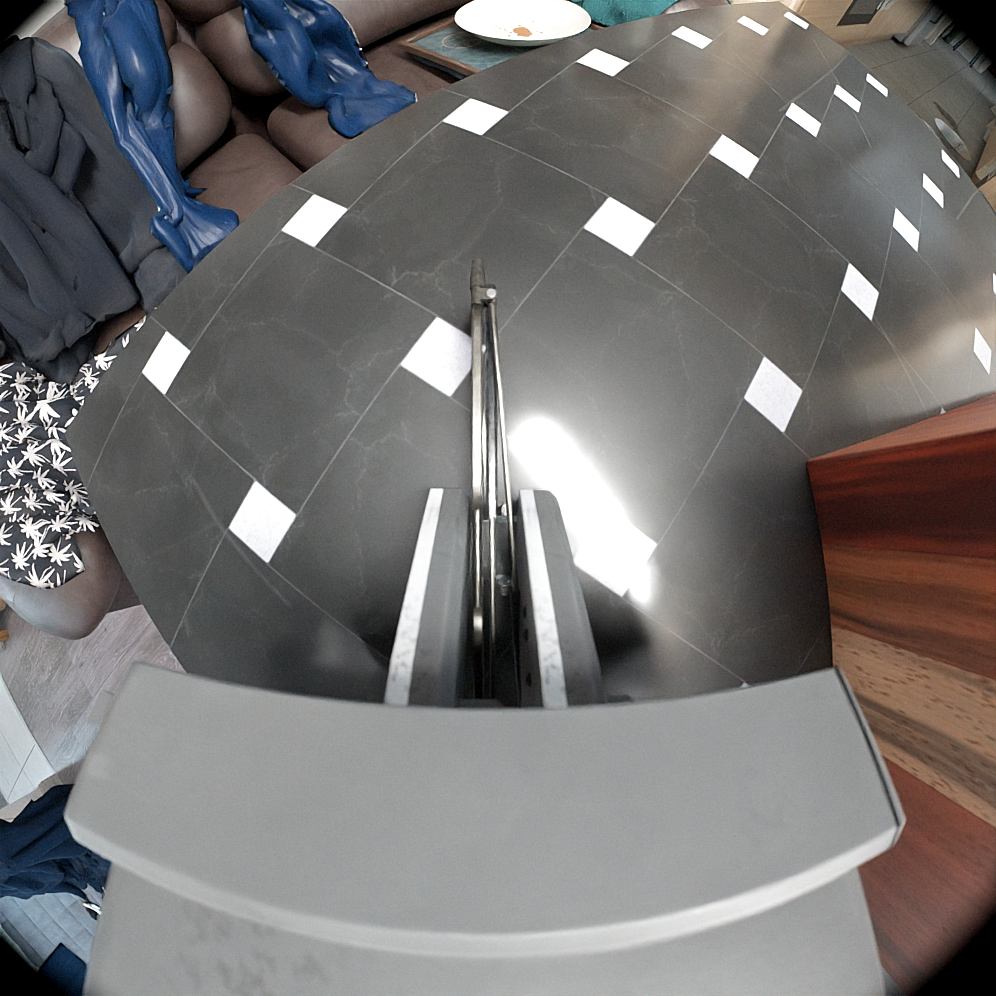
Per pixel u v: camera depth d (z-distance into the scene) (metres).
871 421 0.110
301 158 0.523
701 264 0.114
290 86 0.411
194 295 0.119
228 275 0.119
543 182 0.117
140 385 0.118
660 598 0.110
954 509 0.056
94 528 0.422
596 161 0.117
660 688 0.109
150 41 0.231
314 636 0.113
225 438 0.116
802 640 0.108
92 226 0.343
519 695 0.091
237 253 0.119
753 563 0.110
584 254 0.115
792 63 0.118
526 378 0.114
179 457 0.116
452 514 0.088
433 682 0.052
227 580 0.114
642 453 0.112
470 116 0.119
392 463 0.114
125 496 0.117
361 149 0.120
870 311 0.112
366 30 0.425
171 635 0.114
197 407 0.117
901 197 0.113
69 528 0.384
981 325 0.109
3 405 0.334
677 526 0.111
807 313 0.112
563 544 0.079
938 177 0.113
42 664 0.937
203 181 0.489
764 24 0.120
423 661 0.055
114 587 0.463
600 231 0.115
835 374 0.111
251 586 0.114
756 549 0.110
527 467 0.113
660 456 0.112
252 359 0.117
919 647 0.068
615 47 0.120
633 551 0.111
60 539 0.377
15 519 0.324
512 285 0.115
